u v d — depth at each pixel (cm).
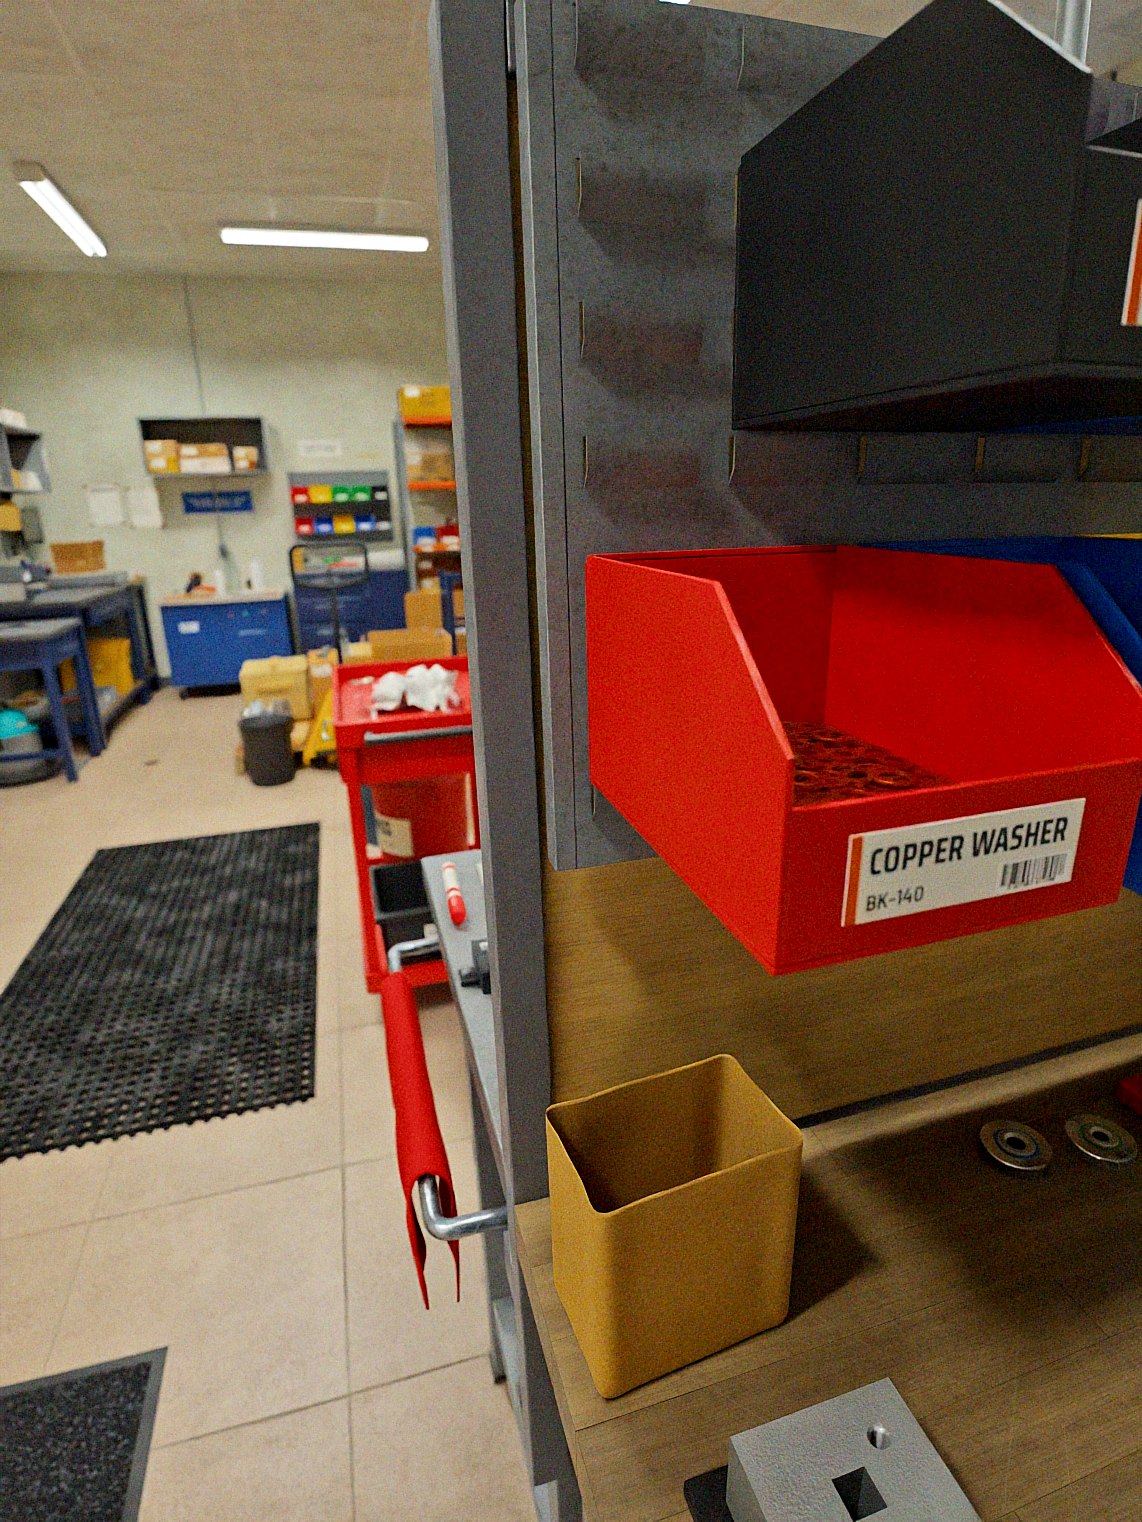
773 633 42.0
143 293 560.0
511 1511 108.3
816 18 277.5
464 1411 121.2
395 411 630.5
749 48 33.9
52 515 583.1
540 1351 56.8
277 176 401.6
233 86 311.3
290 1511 108.5
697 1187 37.7
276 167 390.7
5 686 513.5
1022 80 20.7
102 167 379.7
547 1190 52.5
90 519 591.0
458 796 246.7
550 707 40.7
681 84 34.1
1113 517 47.6
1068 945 61.4
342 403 617.9
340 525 623.2
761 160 33.1
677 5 33.2
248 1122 181.6
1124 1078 61.1
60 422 567.9
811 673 43.4
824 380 30.9
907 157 25.1
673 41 33.0
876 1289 45.4
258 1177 166.2
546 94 32.8
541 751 44.1
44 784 416.4
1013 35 20.8
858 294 28.3
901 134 25.3
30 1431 117.8
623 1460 37.3
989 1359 41.2
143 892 293.4
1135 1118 57.1
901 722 38.1
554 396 36.4
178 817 366.3
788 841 23.0
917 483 43.0
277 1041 209.5
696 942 50.9
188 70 298.3
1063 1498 35.0
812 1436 33.3
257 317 584.8
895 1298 44.8
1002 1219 49.5
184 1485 111.6
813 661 43.2
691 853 29.5
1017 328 22.0
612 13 32.0
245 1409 121.8
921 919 25.5
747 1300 41.7
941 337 24.8
